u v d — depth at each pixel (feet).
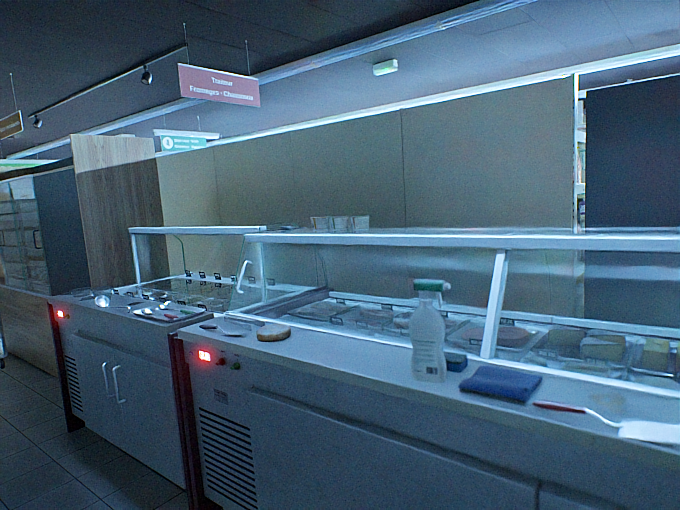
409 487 4.046
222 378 5.879
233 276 10.014
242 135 35.616
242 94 14.455
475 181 11.665
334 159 14.430
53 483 7.852
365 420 4.456
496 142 11.186
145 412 7.127
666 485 2.860
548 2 13.107
